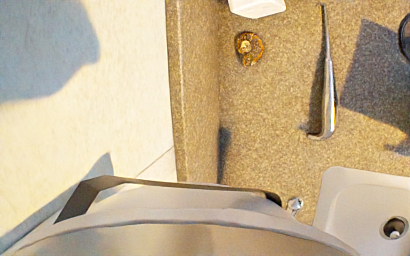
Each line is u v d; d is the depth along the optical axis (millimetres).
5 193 161
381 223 542
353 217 568
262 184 448
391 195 514
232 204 67
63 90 201
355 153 369
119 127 267
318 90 362
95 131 239
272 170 432
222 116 434
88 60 219
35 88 177
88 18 210
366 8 298
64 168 211
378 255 571
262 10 317
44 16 171
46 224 188
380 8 290
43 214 193
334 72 337
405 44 286
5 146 160
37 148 185
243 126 426
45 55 180
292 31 348
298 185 423
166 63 323
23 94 169
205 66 369
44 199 194
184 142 352
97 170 247
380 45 306
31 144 180
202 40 351
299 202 308
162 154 343
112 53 243
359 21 308
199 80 360
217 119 429
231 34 383
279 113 396
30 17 161
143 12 270
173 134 355
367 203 543
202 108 379
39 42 173
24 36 160
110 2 227
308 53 350
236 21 373
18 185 171
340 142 373
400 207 512
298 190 426
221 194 72
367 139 355
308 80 363
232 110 424
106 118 250
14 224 168
